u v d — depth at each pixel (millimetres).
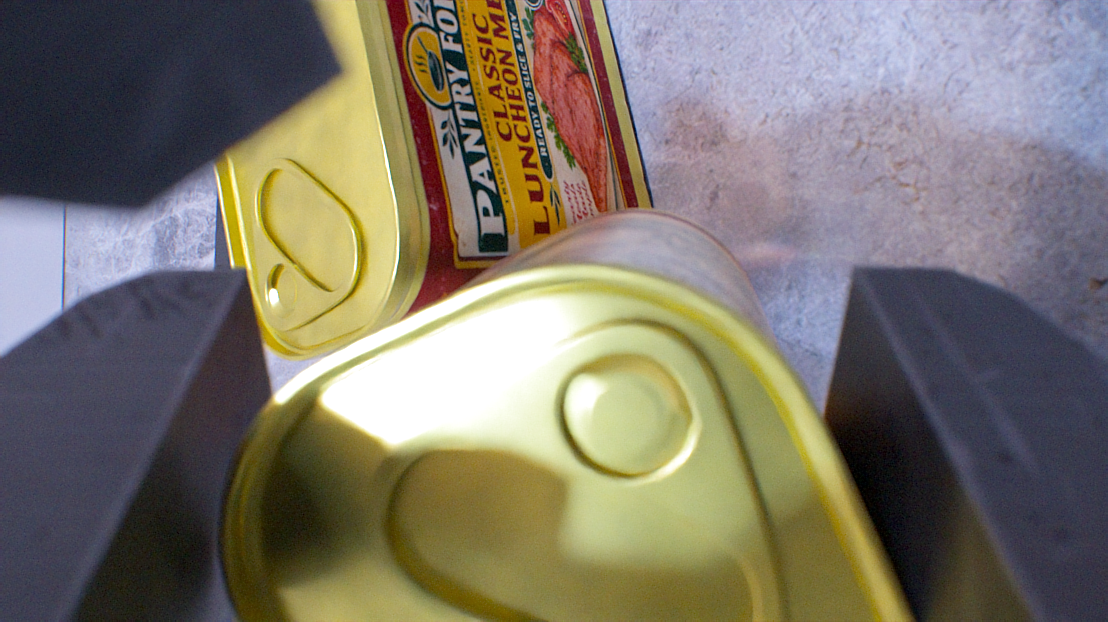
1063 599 63
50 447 76
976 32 184
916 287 96
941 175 189
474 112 195
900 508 86
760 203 216
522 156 202
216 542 89
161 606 77
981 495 71
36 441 76
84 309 92
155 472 75
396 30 184
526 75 210
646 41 235
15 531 68
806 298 210
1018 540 68
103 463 74
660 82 232
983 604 69
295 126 195
